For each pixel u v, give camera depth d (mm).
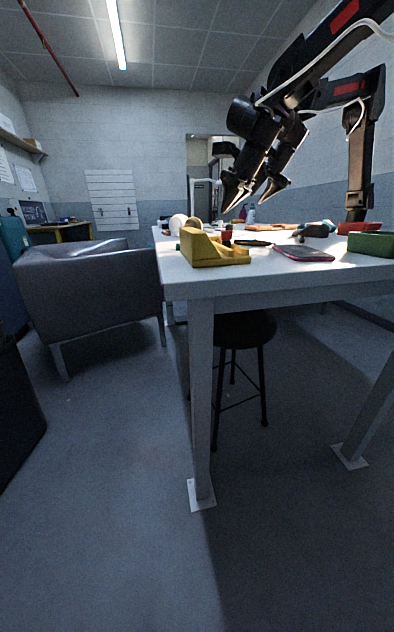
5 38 2166
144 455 814
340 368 1219
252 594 512
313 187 2142
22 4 1675
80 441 872
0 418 695
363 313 1748
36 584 536
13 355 736
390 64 1390
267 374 1192
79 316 1056
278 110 414
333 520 629
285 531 610
